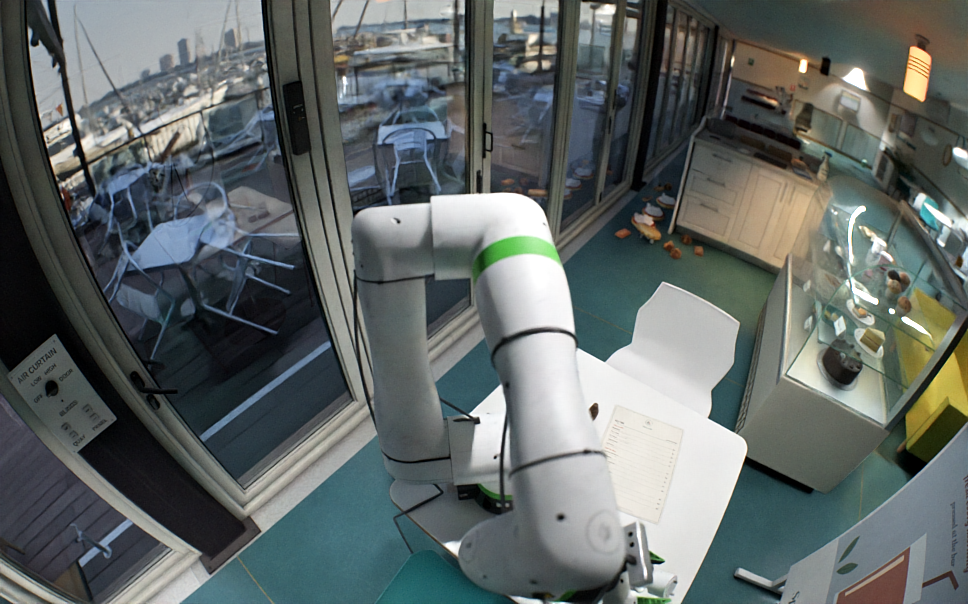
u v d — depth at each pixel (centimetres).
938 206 360.7
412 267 56.9
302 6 85.9
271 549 128.7
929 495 47.3
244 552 125.0
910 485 58.3
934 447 114.5
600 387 110.7
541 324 45.2
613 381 112.4
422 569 92.8
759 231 279.4
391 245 54.5
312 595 116.5
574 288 268.2
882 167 608.9
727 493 81.9
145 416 88.4
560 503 33.4
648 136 379.6
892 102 590.0
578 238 319.5
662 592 47.7
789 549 121.8
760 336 204.3
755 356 195.7
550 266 50.3
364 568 128.7
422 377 64.5
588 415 41.0
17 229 41.2
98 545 105.2
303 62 96.0
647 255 303.3
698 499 81.8
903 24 89.8
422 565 93.7
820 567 82.5
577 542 30.9
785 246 269.1
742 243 293.8
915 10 64.2
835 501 134.1
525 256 50.0
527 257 50.0
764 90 862.4
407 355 61.5
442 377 207.7
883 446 151.2
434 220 54.1
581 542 30.9
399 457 66.9
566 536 31.4
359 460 167.4
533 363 43.1
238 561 121.2
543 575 31.4
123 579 103.7
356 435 177.8
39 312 50.7
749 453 154.2
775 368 142.8
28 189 43.1
